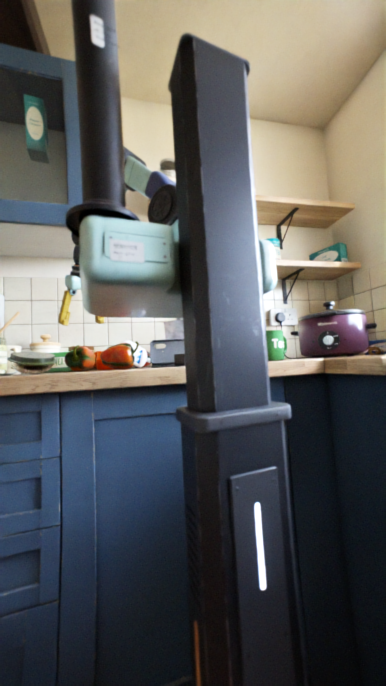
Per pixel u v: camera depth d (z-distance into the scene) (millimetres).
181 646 639
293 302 1420
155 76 1242
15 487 593
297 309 1422
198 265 310
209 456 280
